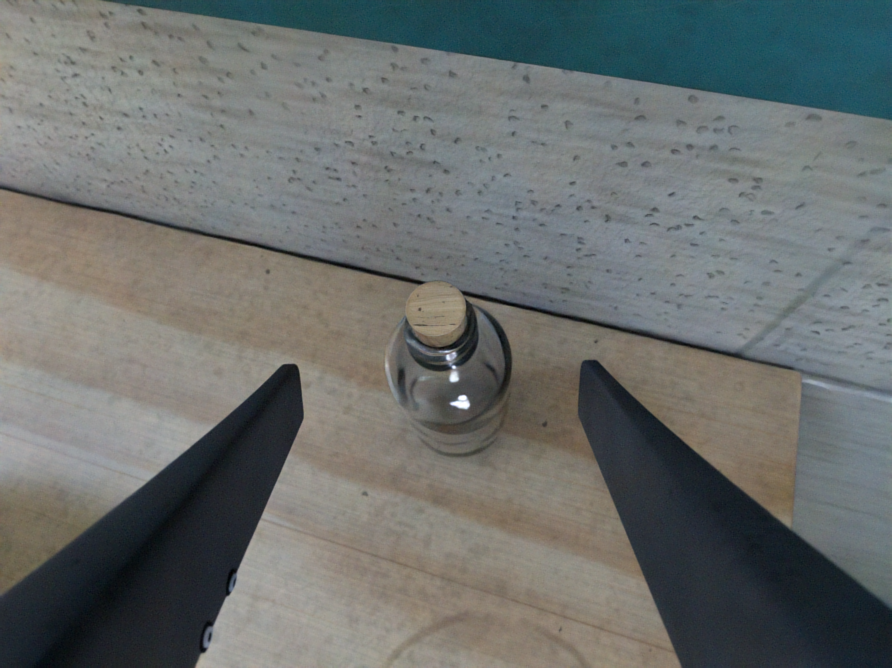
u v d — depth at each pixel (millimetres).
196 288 268
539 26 110
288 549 218
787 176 144
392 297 258
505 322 249
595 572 207
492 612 204
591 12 104
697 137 141
